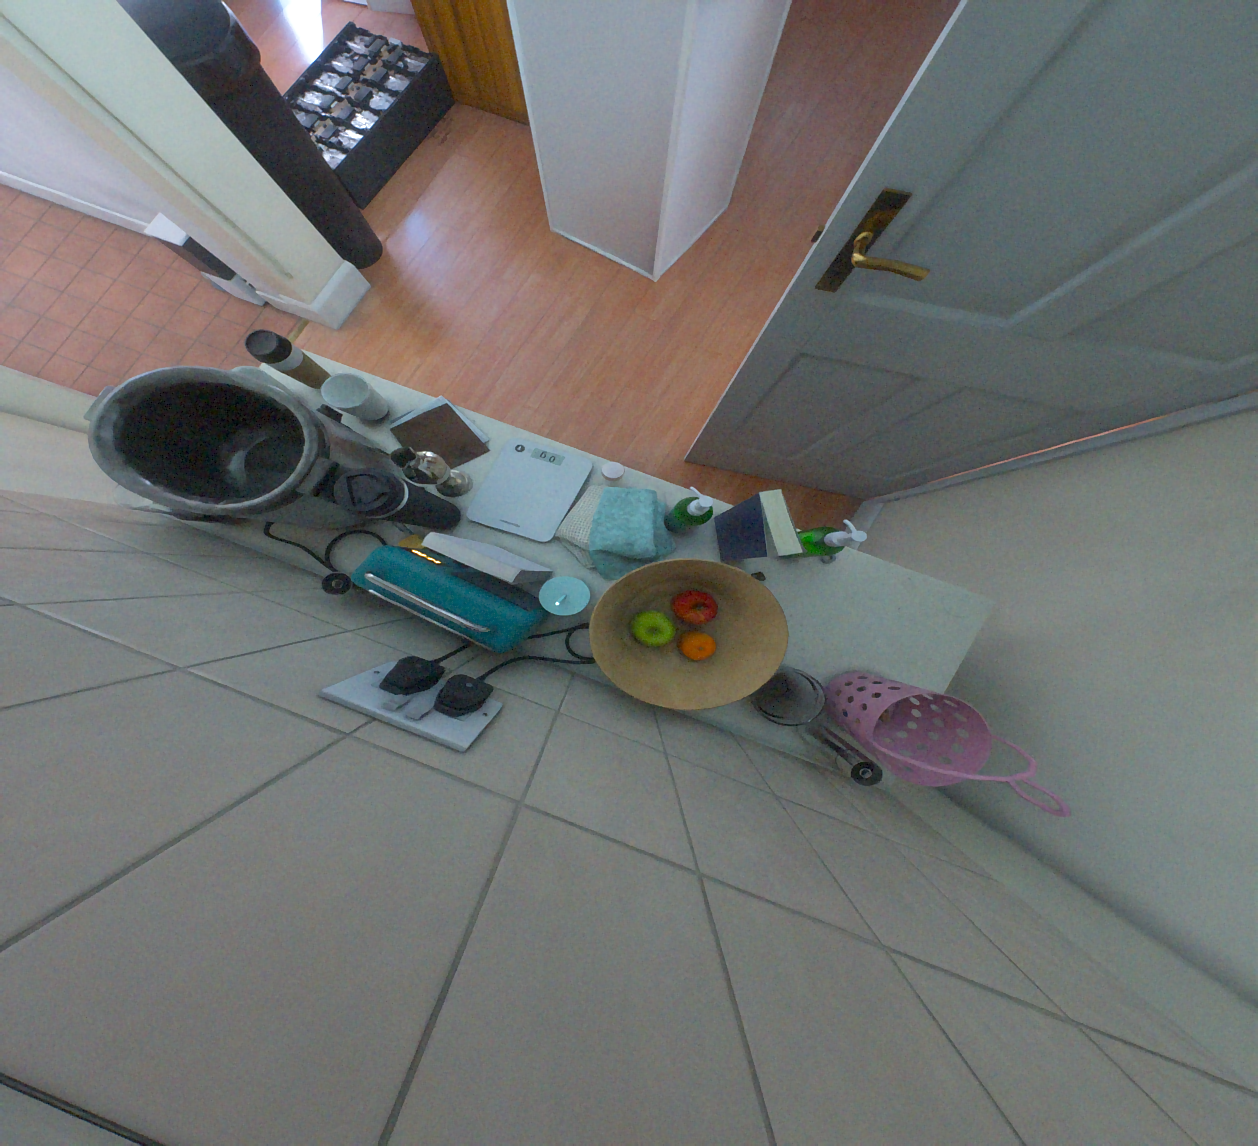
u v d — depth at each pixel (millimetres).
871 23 1675
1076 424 754
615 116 1077
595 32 927
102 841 136
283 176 1194
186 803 159
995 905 323
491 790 236
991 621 743
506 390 1527
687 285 1566
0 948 104
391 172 1599
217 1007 107
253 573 456
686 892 212
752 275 1570
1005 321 564
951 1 1685
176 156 957
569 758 306
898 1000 192
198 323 1553
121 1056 93
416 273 1572
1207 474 575
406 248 1582
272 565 513
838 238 490
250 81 1001
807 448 1150
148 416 422
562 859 203
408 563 402
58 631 233
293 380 580
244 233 1129
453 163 1616
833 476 1312
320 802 183
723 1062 138
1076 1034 214
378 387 579
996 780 332
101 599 286
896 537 1174
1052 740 554
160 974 109
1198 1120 188
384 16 1680
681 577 509
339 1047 108
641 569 458
